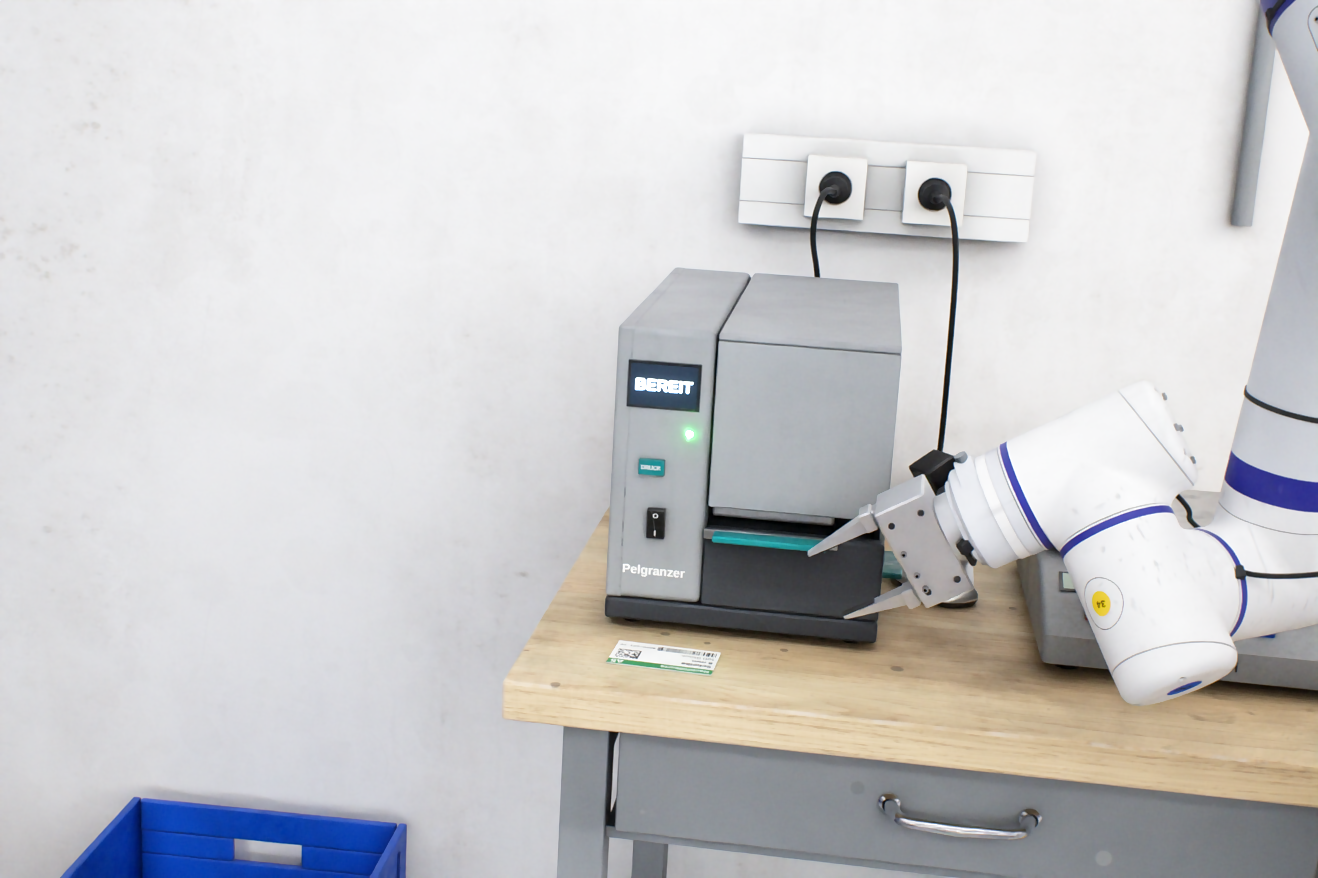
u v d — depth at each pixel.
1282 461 1.394
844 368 1.576
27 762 2.491
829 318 1.702
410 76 2.187
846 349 1.573
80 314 2.325
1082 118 2.080
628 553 1.646
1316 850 1.495
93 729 2.463
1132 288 2.116
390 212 2.231
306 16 2.189
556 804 2.384
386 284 2.253
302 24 2.193
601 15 2.136
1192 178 2.077
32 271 2.321
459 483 2.300
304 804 2.441
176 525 2.373
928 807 1.538
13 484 2.395
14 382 2.361
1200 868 1.514
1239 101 2.050
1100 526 1.384
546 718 1.512
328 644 2.380
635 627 1.665
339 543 2.344
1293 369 1.374
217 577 2.382
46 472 2.384
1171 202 2.087
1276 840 1.499
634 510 1.636
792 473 1.605
